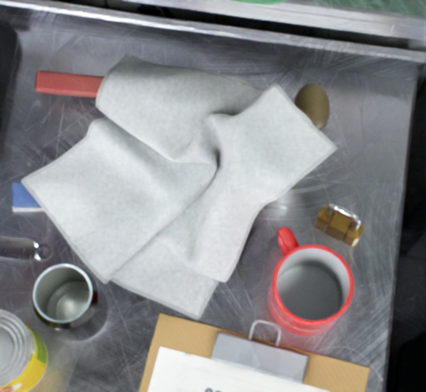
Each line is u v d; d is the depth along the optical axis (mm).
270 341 1118
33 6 1160
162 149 1165
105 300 1099
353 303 1131
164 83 1164
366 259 1144
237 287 1136
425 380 1509
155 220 1137
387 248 1147
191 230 1149
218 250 1114
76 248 1145
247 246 1148
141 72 1180
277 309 1063
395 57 1142
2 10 1179
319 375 1108
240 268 1139
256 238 1150
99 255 1136
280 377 1099
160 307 1131
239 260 1144
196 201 1159
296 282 1134
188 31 1154
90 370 1115
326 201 1161
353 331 1123
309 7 584
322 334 1123
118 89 1162
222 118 1121
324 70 1201
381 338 1121
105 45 1211
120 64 1190
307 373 1108
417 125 1434
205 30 1151
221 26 1151
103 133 1158
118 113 1165
